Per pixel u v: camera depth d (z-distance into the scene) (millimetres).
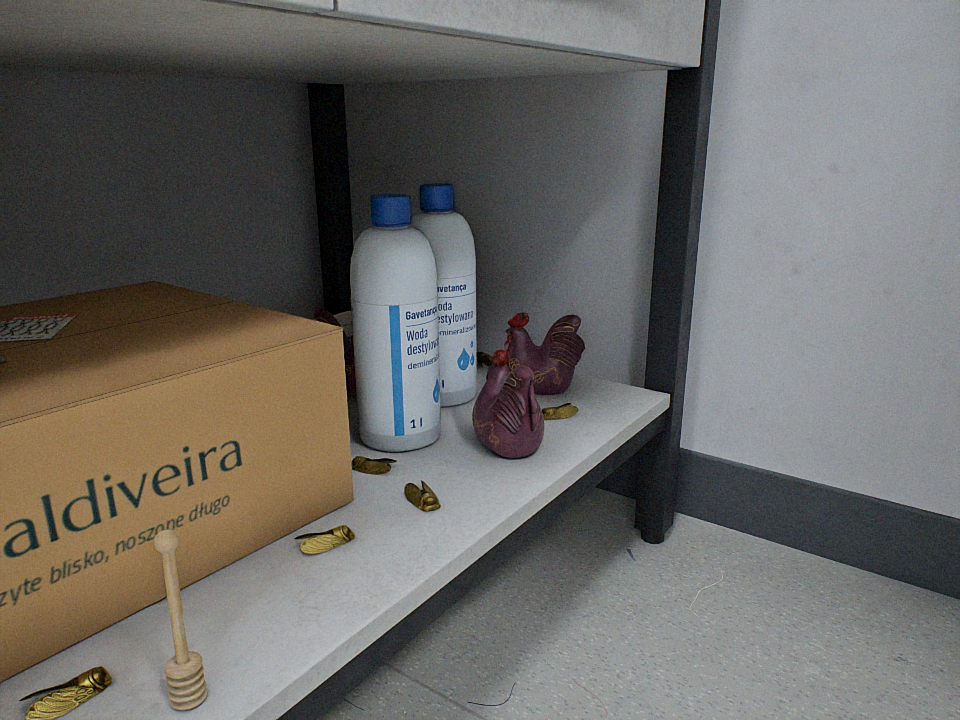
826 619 830
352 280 703
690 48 746
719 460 997
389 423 726
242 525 554
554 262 1073
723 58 865
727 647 787
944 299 798
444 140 1131
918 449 853
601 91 963
